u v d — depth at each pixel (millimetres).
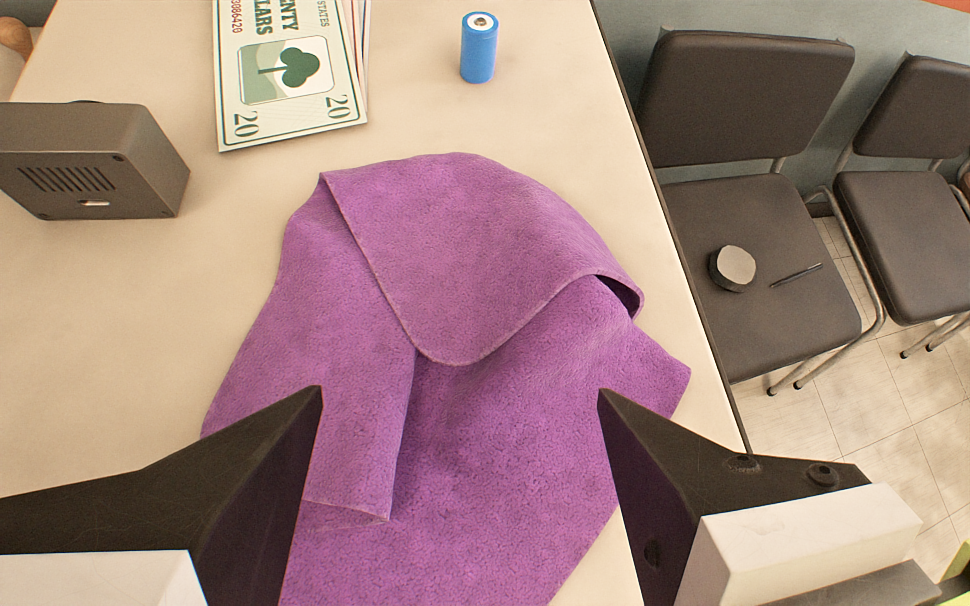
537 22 300
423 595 146
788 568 69
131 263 162
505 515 168
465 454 170
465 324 188
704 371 224
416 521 156
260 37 225
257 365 159
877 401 1538
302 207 190
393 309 180
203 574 52
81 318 147
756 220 1093
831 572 74
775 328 976
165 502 56
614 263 212
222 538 57
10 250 147
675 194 1055
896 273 1160
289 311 171
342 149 217
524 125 258
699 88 859
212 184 187
